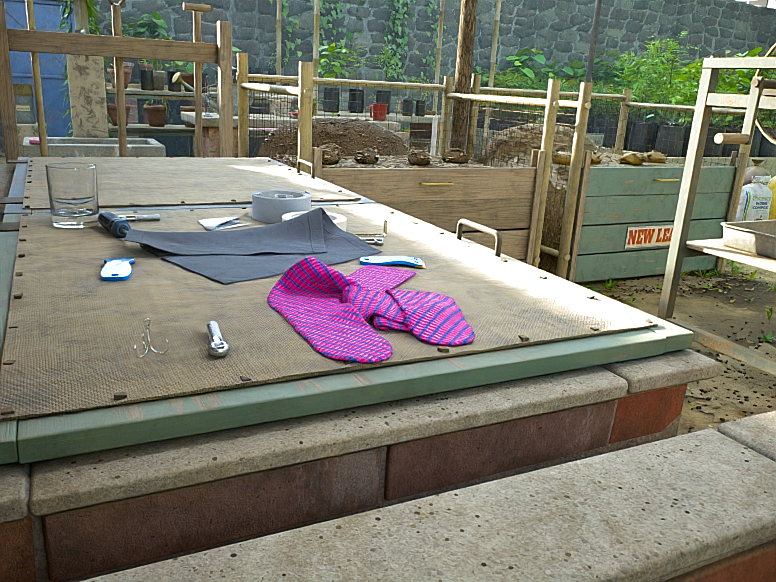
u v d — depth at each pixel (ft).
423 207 9.239
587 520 1.565
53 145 13.054
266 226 3.632
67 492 1.589
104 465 1.686
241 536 1.870
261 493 1.858
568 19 31.710
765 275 12.410
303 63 7.931
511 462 2.264
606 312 2.754
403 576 1.355
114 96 16.412
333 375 2.061
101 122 14.769
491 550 1.445
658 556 1.466
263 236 3.550
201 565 1.352
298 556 1.393
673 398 2.564
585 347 2.400
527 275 3.243
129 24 23.820
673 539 1.517
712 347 6.820
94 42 8.816
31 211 4.131
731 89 22.140
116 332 2.250
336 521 1.511
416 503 1.593
